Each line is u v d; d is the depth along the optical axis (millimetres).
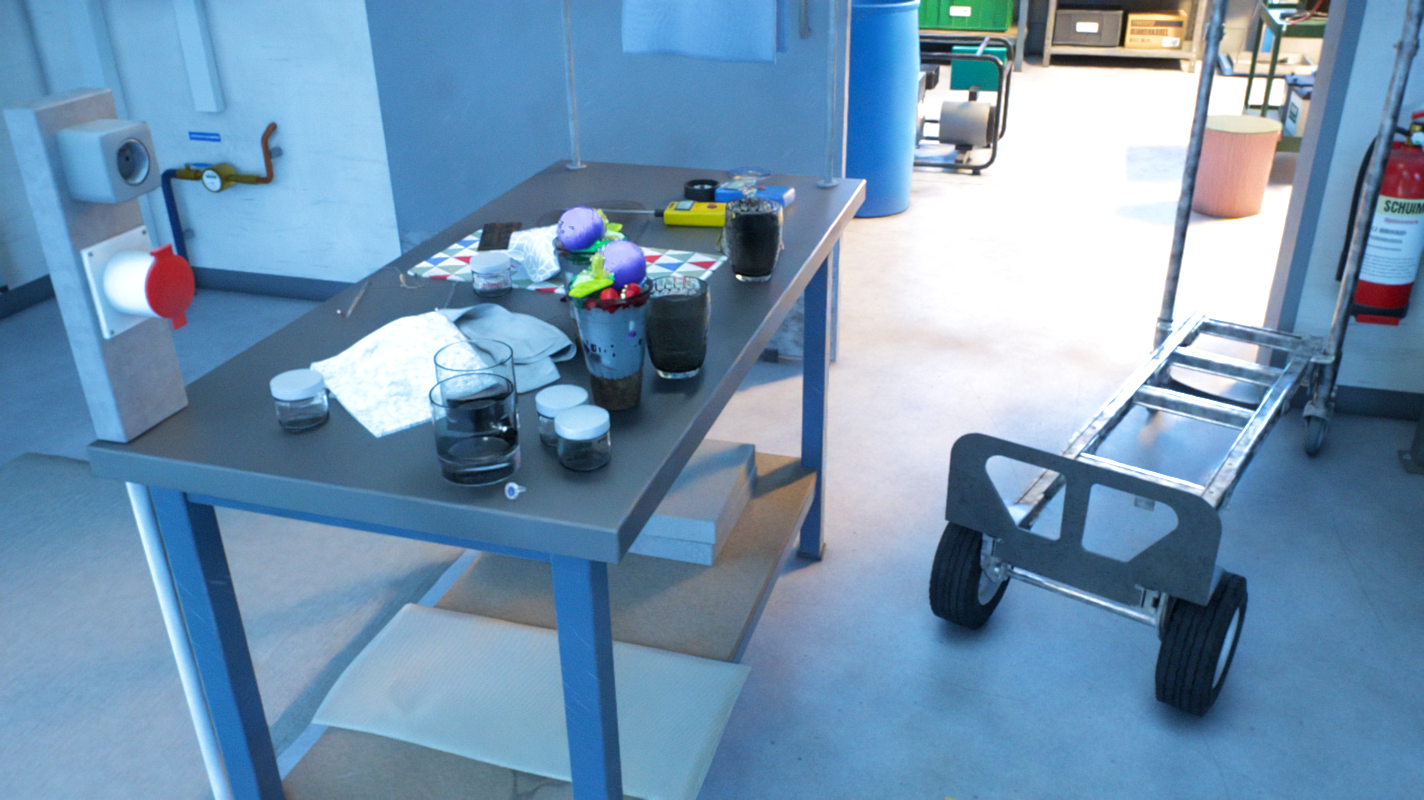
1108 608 2070
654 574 2032
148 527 1366
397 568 2421
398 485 1167
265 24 3458
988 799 1842
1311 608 2274
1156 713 2013
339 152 3575
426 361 1363
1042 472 2213
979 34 7183
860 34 4270
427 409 1310
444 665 1803
